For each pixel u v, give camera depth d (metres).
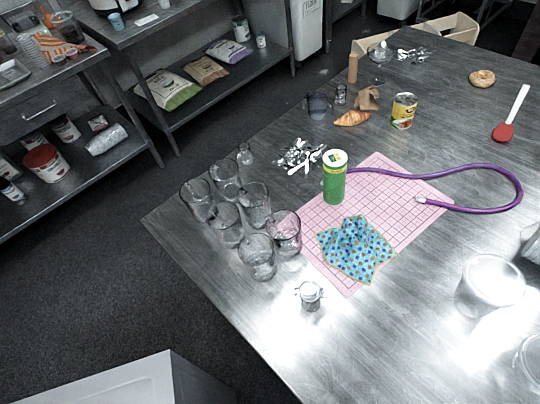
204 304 1.808
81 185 2.089
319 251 0.944
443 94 1.268
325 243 0.953
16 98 1.585
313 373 0.767
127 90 2.656
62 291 1.964
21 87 1.611
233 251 0.981
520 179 1.003
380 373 0.750
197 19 2.796
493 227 0.922
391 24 3.239
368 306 0.839
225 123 2.675
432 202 0.975
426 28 2.646
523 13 2.962
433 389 0.719
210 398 1.105
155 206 2.257
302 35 2.702
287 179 1.117
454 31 2.775
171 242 1.027
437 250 0.904
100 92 2.505
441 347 0.765
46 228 2.263
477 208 0.948
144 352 1.698
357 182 1.070
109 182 2.446
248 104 2.782
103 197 2.366
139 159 2.552
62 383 1.660
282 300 0.876
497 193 0.984
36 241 2.208
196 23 2.809
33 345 1.793
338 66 2.940
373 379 0.745
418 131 1.171
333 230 0.968
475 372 0.728
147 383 0.836
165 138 2.658
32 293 1.981
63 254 2.119
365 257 0.892
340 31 3.280
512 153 1.063
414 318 0.809
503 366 0.728
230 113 2.742
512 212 0.942
